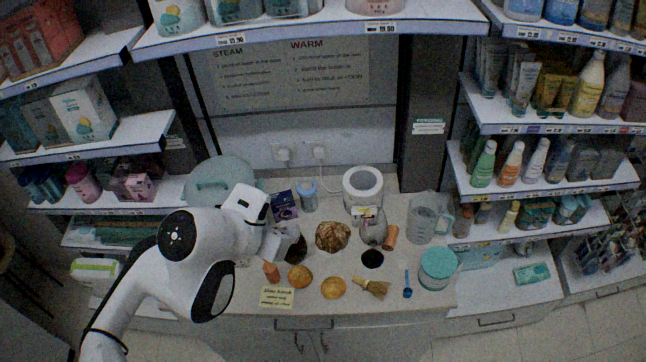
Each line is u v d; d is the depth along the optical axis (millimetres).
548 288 1462
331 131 1232
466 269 1569
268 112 1173
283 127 1221
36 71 746
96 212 1171
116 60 727
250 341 1329
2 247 1579
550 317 1725
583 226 1249
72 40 787
